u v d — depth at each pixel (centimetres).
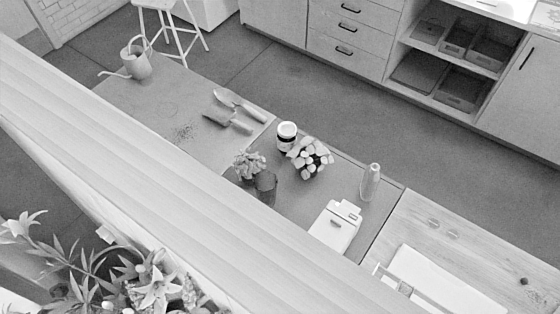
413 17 258.3
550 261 215.5
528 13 201.3
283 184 143.6
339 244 117.1
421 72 285.4
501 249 127.6
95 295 123.4
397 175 250.1
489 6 205.4
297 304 66.0
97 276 123.2
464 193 241.5
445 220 134.0
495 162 254.6
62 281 194.3
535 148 241.6
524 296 118.8
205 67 313.0
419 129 271.9
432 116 278.6
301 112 283.0
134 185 80.4
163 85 175.0
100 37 337.8
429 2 274.8
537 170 250.4
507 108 234.2
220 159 150.6
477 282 121.5
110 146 86.5
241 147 153.9
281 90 296.4
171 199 78.4
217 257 71.1
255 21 319.2
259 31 335.1
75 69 314.3
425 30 256.2
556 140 229.2
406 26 254.2
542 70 206.2
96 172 82.5
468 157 257.3
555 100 213.1
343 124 275.7
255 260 70.7
